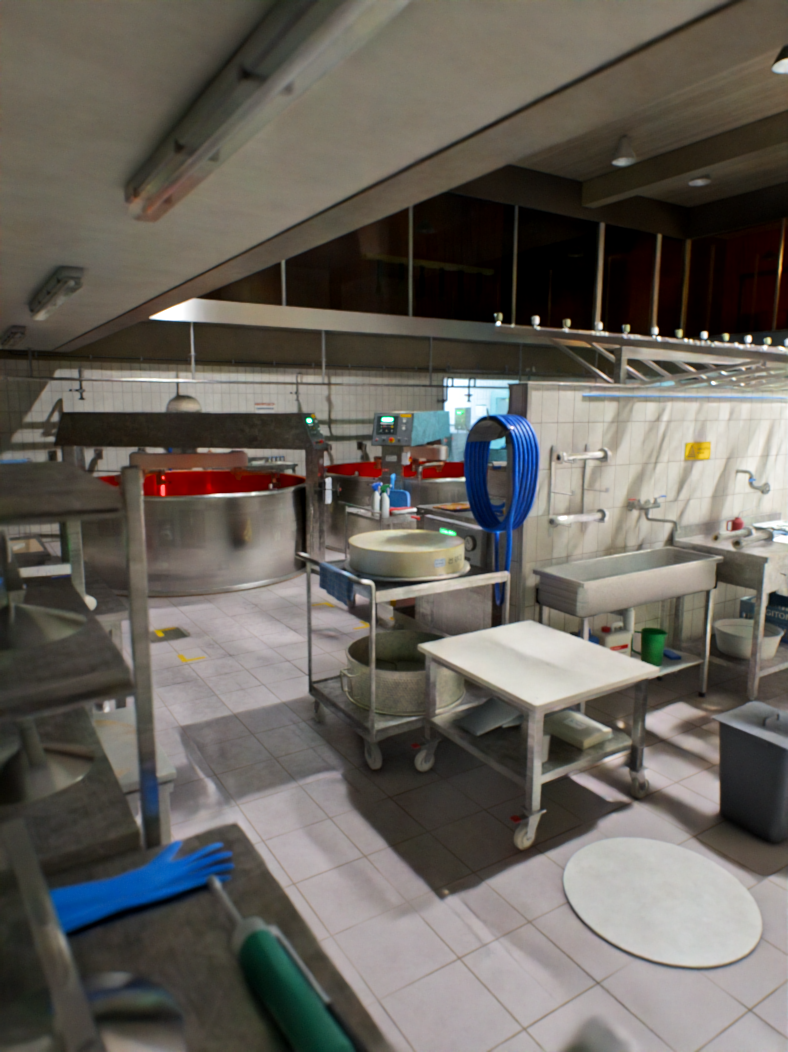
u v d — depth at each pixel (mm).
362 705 3576
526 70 1367
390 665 4012
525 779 2768
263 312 9514
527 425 3584
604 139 10286
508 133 1658
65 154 1833
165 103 1521
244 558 6566
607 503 4071
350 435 10968
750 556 3998
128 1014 934
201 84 1430
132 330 9055
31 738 1413
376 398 11125
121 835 1370
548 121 1587
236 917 1105
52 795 1507
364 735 3356
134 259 3159
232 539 6473
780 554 3973
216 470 8724
